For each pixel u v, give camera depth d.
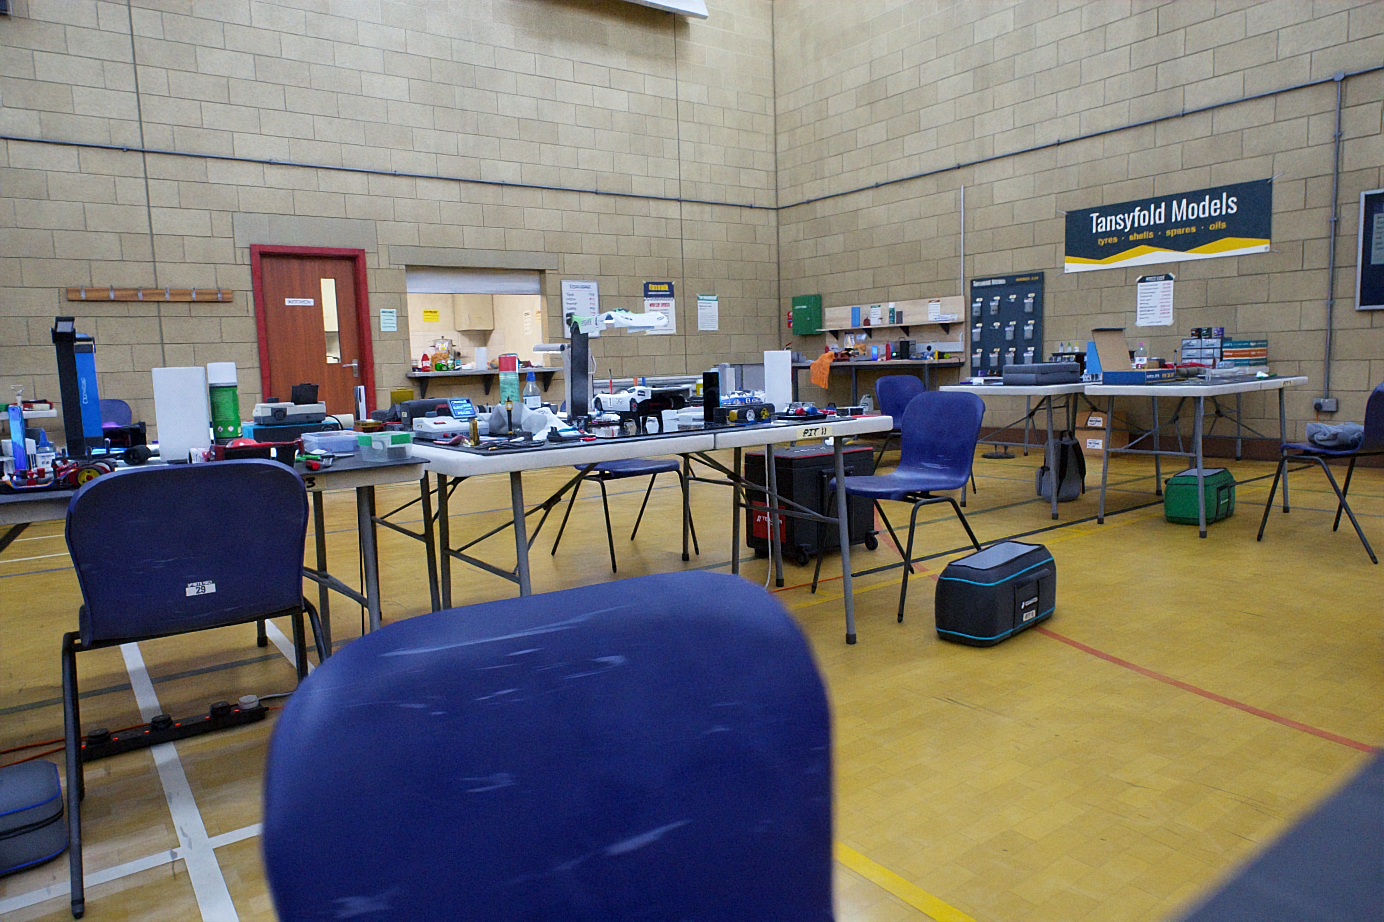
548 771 0.604
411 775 0.558
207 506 1.715
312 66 8.018
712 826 0.652
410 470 2.033
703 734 0.660
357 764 0.542
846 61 10.156
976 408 3.358
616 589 0.660
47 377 7.045
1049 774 1.997
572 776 0.612
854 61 10.060
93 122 7.105
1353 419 6.538
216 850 1.798
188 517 1.703
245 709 2.458
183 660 3.008
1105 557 4.014
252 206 7.812
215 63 7.571
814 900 0.681
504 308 11.453
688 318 10.625
